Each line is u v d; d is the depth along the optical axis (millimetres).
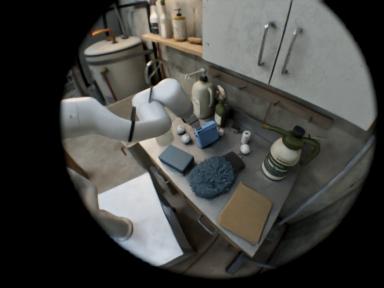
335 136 602
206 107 923
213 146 810
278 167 600
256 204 565
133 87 1258
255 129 891
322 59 302
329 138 627
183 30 795
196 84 857
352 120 315
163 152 699
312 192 857
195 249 1033
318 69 318
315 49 301
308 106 629
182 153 702
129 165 1612
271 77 426
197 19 791
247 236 482
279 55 366
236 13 380
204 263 988
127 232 524
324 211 805
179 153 701
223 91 770
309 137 508
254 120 859
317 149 518
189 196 598
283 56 360
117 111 1165
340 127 569
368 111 277
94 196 396
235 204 565
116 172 1526
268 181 670
